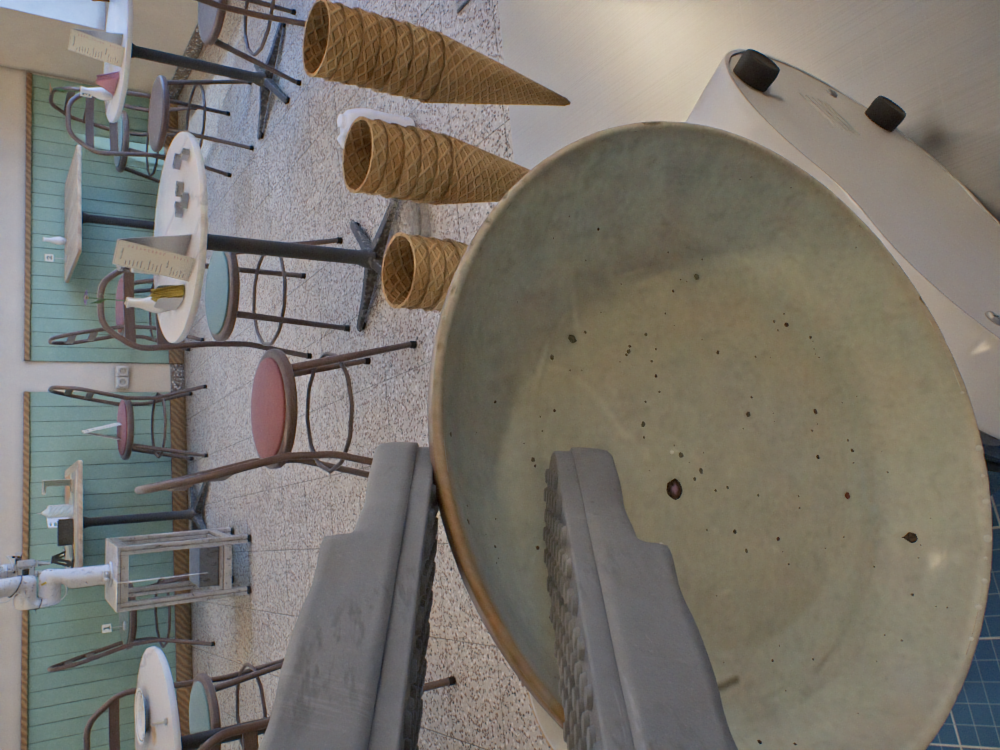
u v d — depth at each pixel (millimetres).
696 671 98
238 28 4698
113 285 5501
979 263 322
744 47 520
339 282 3381
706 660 100
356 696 91
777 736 171
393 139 508
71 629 4977
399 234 519
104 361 5377
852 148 356
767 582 188
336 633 101
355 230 3173
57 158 5462
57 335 4815
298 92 3838
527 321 175
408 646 100
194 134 4290
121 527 5240
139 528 5298
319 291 3567
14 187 5293
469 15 2551
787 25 493
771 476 198
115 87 3654
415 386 2804
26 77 5440
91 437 5246
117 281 5521
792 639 187
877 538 206
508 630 137
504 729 2316
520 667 135
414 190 527
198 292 2398
